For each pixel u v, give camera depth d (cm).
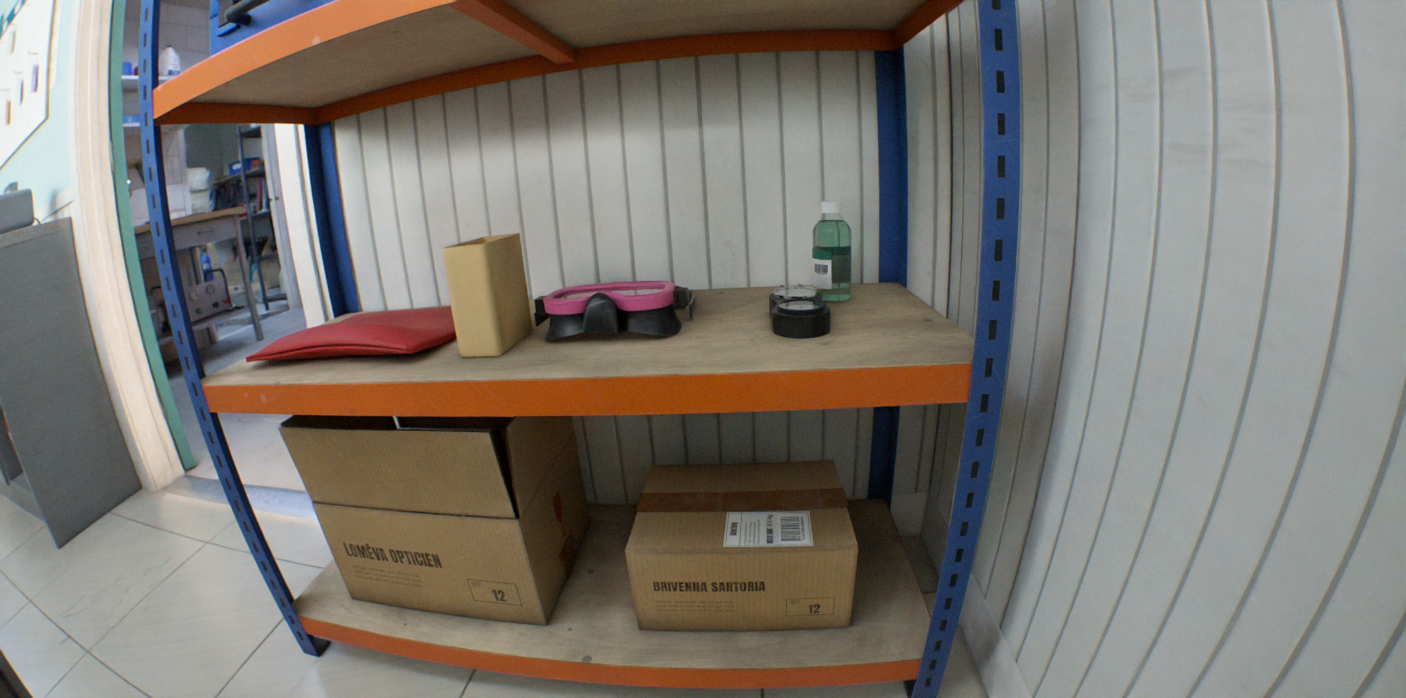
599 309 60.3
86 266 96.7
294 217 88.8
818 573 66.1
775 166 82.4
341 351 61.5
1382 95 11.6
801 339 59.5
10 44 69.6
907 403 51.0
